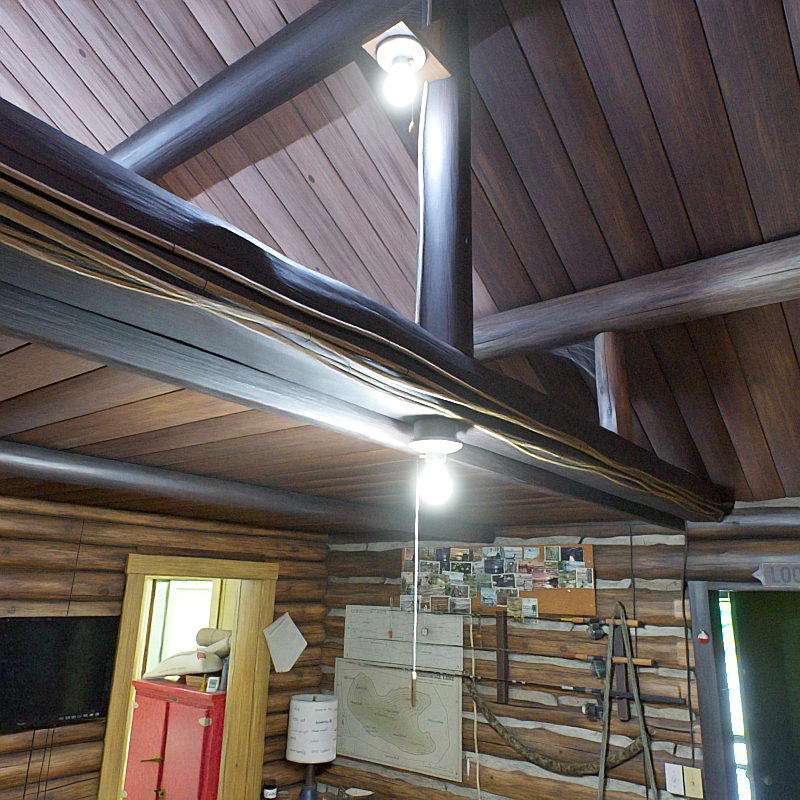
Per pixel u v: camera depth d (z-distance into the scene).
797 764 4.147
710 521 3.106
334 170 2.515
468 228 1.539
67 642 3.012
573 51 1.939
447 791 3.644
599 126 2.069
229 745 3.897
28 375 1.255
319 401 1.282
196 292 0.889
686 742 2.980
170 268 0.843
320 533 4.556
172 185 2.847
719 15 1.756
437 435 1.386
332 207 2.645
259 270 0.984
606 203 2.246
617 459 2.086
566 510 3.017
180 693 4.126
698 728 2.966
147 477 2.124
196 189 2.818
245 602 4.099
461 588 3.816
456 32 1.674
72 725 3.082
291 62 2.055
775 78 1.818
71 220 0.748
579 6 1.850
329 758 3.836
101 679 3.109
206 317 0.923
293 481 2.417
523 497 2.655
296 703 3.894
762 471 2.906
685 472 2.695
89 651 3.084
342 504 2.846
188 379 1.051
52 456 1.901
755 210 2.097
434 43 1.634
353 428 1.349
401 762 3.816
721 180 2.064
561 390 2.958
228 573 3.844
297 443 1.778
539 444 1.668
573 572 3.435
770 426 2.709
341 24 1.920
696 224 2.194
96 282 0.811
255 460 2.036
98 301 0.867
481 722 3.613
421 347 1.296
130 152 2.560
